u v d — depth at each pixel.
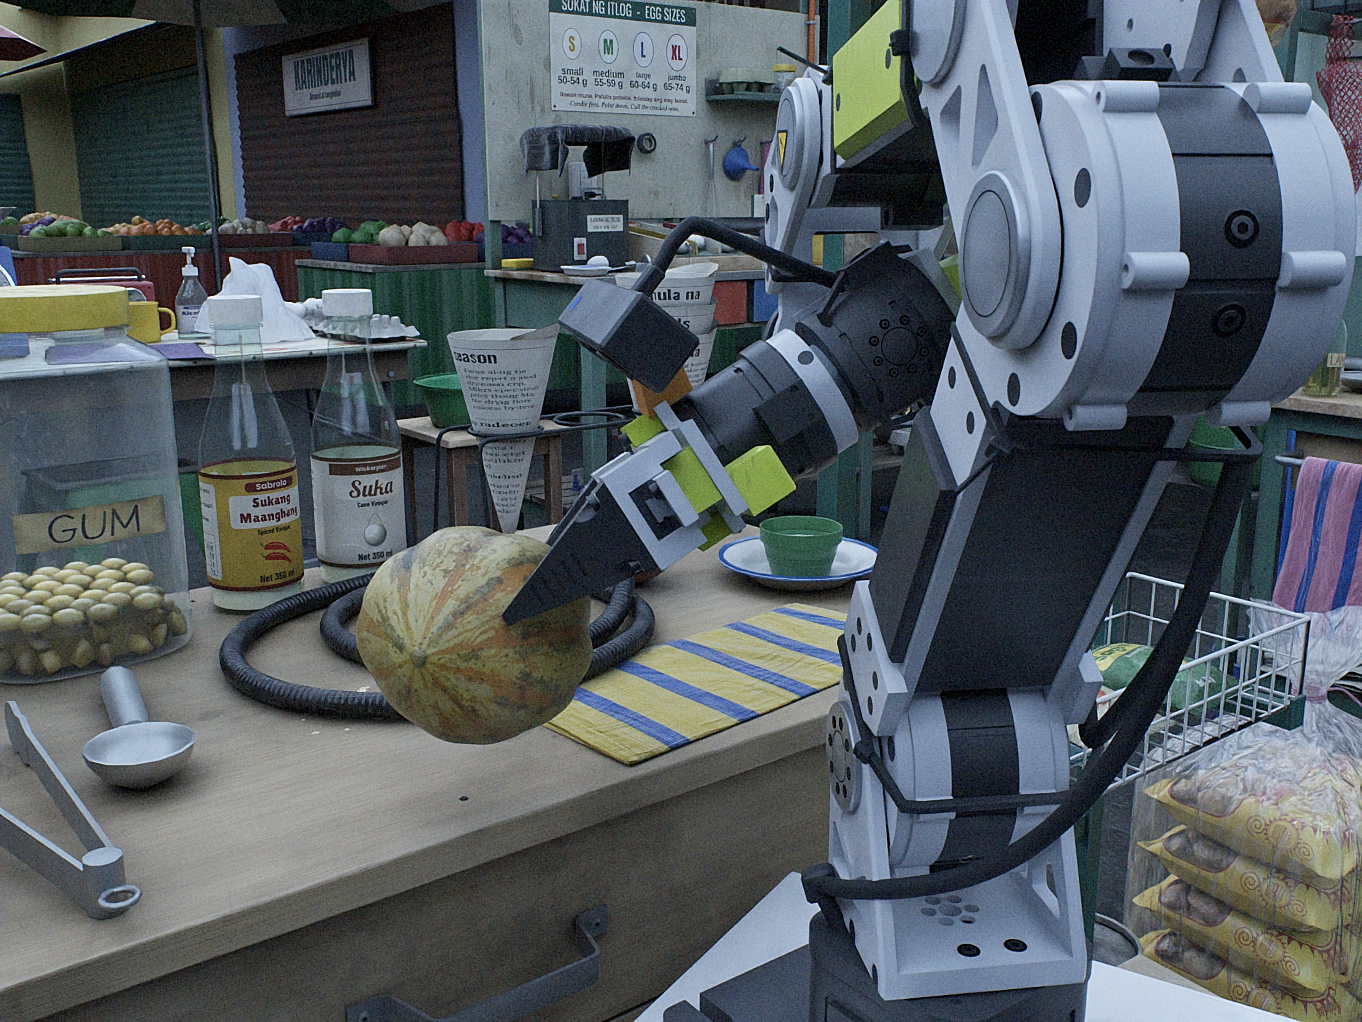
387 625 0.512
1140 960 1.413
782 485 0.492
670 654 0.770
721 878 0.689
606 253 3.349
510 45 3.394
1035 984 0.465
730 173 3.900
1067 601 0.425
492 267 3.490
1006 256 0.315
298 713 0.692
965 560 0.403
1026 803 0.451
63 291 0.738
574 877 0.626
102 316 0.733
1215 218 0.292
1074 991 0.482
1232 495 0.354
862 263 0.549
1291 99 0.302
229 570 0.846
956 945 0.473
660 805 0.652
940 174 0.511
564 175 3.565
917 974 0.457
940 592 0.411
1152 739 2.476
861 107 0.450
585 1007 0.645
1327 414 1.751
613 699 0.702
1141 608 3.265
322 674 0.748
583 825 0.601
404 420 3.283
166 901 0.507
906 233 0.607
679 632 0.820
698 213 3.874
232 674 0.719
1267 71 0.333
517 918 0.609
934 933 0.481
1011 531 0.395
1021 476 0.378
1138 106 0.298
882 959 0.457
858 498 3.907
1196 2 0.351
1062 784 0.461
